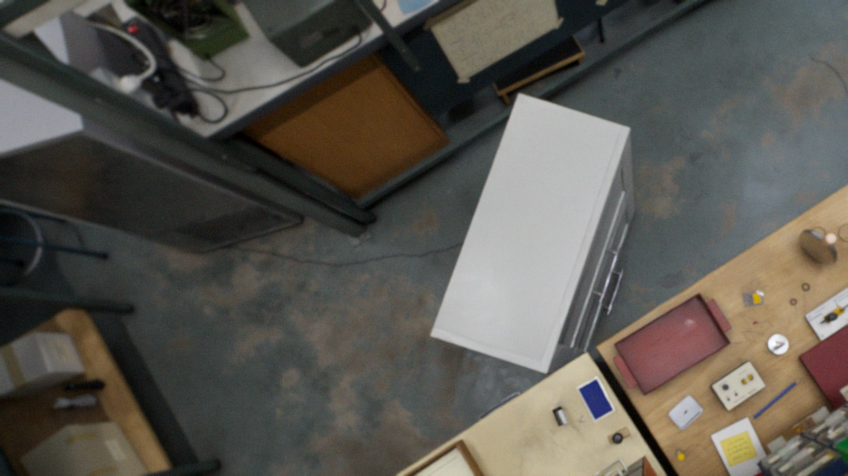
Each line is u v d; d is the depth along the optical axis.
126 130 1.179
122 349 2.096
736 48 2.235
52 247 1.955
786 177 2.178
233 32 1.296
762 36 2.241
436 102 1.755
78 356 1.911
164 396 2.077
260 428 2.066
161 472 1.807
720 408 1.230
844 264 1.266
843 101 2.213
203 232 1.969
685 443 1.222
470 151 2.185
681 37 2.240
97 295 2.118
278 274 2.129
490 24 1.585
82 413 1.895
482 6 1.506
